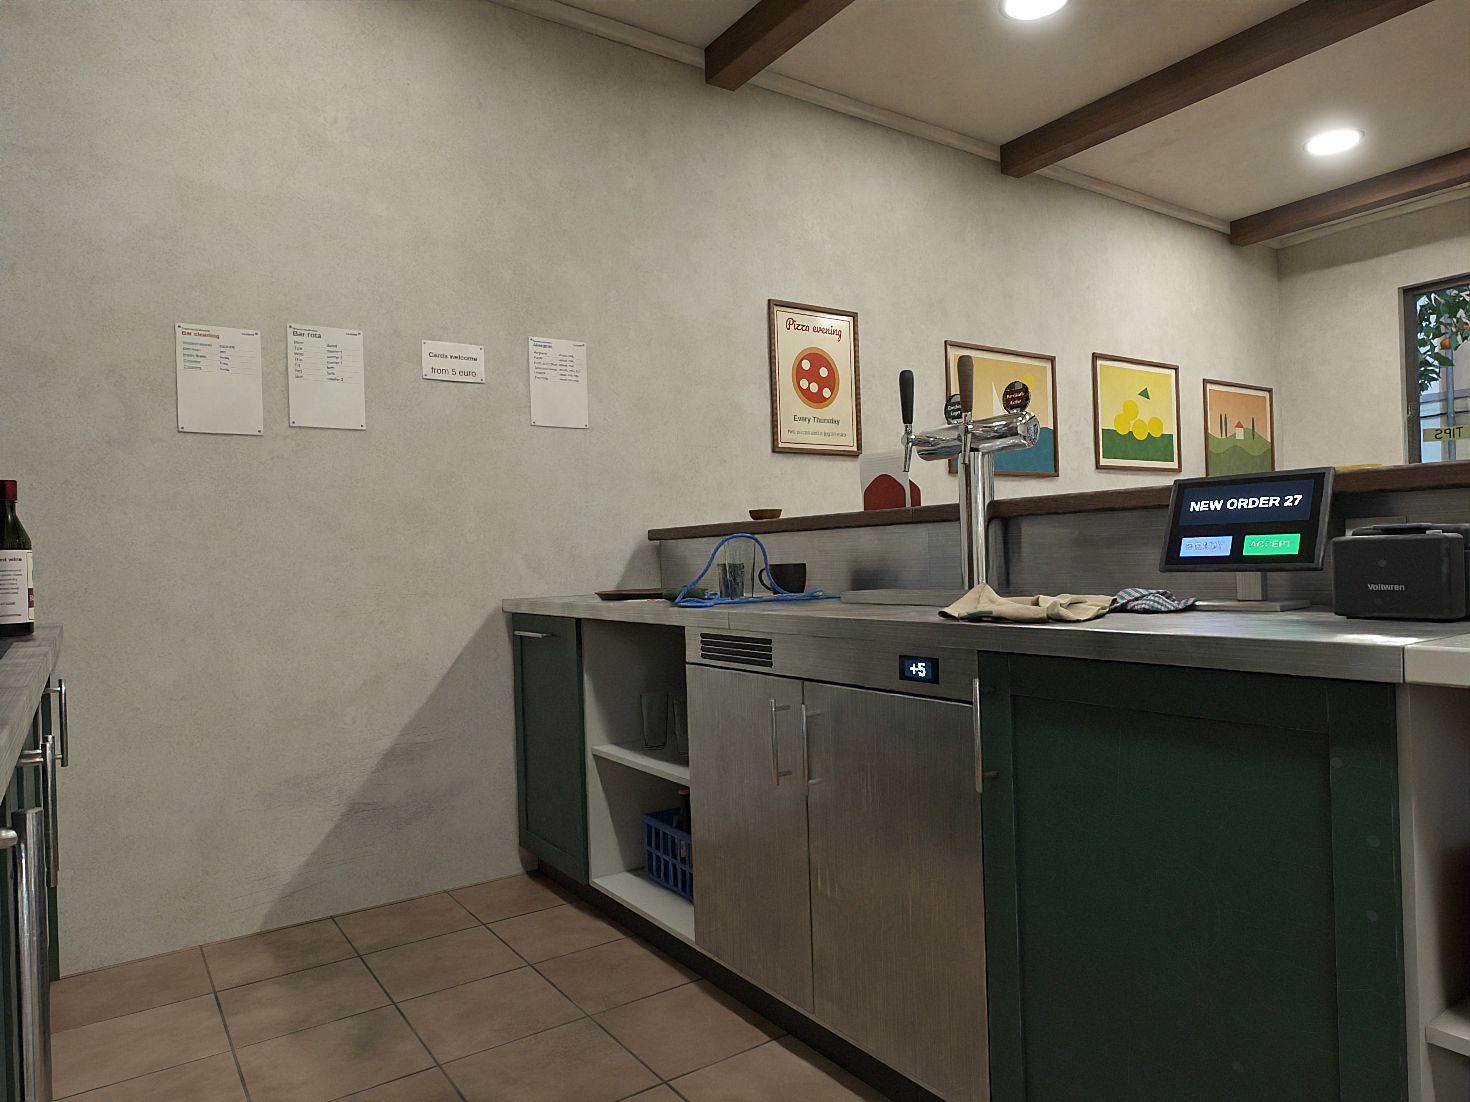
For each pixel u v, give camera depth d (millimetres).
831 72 3701
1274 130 4353
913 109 4032
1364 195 4990
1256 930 1124
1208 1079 1178
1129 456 5045
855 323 3940
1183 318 5371
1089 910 1312
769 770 1910
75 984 2351
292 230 2739
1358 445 5639
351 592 2813
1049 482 4668
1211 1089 1175
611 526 3304
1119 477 4998
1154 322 5207
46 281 2410
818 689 1775
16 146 2380
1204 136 4393
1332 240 5726
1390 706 998
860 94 3886
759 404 3675
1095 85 3873
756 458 3662
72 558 2430
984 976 1461
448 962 2411
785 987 1885
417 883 2907
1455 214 5213
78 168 2453
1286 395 5968
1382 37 3572
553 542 3180
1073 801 1329
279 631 2701
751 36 3252
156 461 2539
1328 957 1059
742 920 2004
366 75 2864
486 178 3071
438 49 2990
